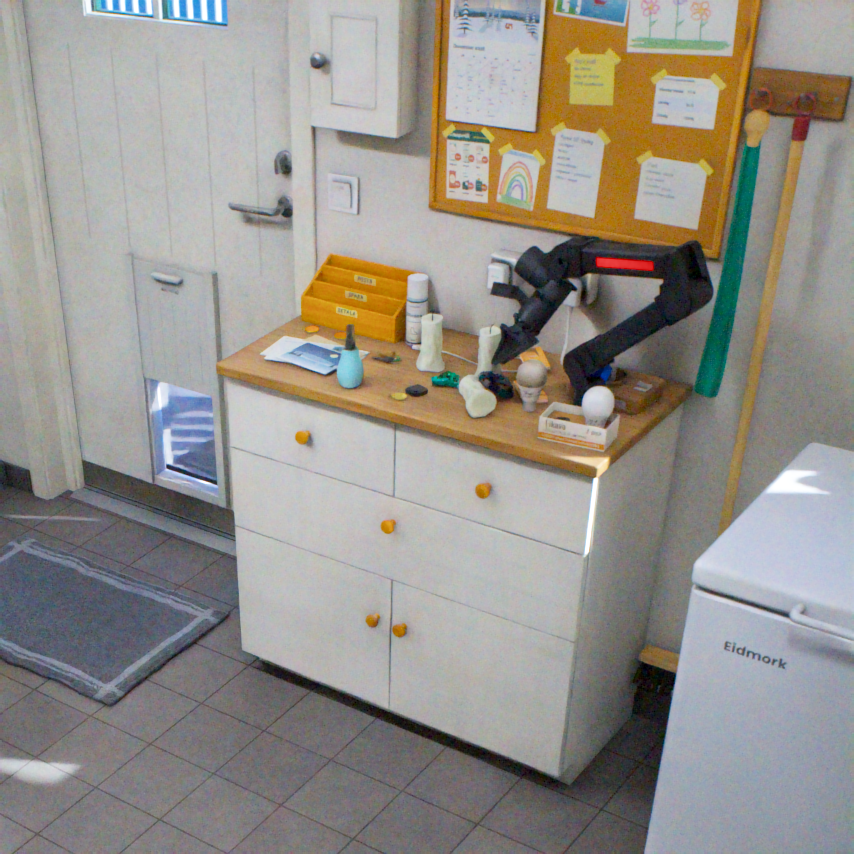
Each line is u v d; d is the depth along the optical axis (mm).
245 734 3469
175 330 3878
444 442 2870
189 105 3475
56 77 3700
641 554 3053
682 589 3167
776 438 2842
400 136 3025
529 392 2797
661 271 2530
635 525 2958
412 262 3171
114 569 4119
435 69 2875
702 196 2672
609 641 3094
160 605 3935
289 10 3023
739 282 2680
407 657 3259
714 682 2504
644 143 2690
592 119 2730
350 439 3025
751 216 2646
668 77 2598
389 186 3106
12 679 3719
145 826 3228
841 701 2363
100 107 3658
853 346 2651
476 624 3071
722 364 2769
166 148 3590
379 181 3116
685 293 2500
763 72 2487
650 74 2617
